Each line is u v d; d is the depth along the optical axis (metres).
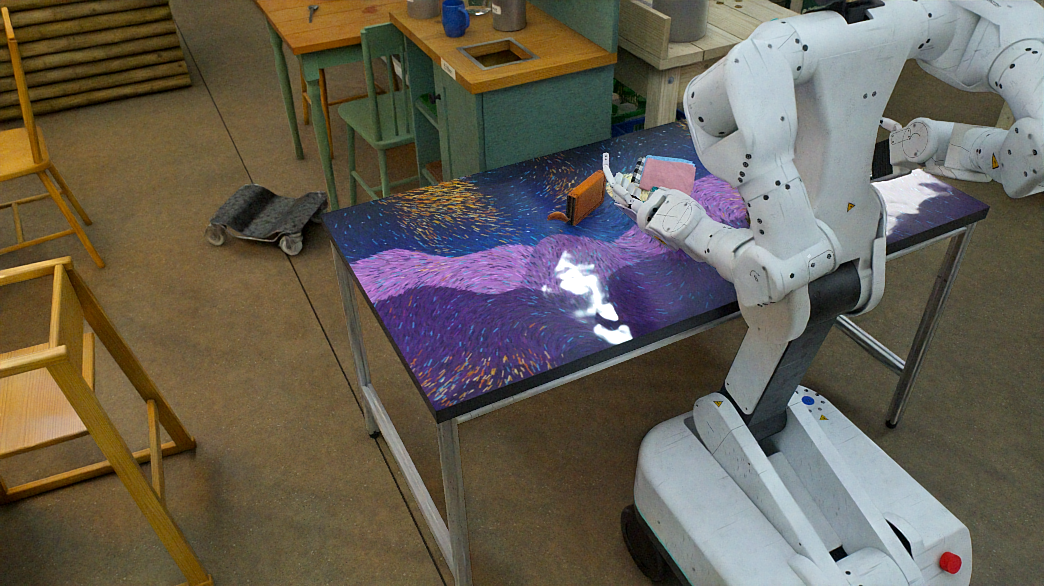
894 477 1.731
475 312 1.609
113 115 4.116
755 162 1.122
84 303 1.876
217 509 2.156
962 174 1.412
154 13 4.105
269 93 4.302
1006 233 3.135
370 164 3.660
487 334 1.555
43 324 2.788
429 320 1.591
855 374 2.526
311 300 2.871
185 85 4.368
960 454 2.264
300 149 3.680
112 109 4.174
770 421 1.746
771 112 1.110
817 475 1.723
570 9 2.367
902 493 1.698
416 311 1.615
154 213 3.355
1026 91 1.156
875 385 2.486
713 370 2.551
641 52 2.431
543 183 2.010
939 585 1.619
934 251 3.047
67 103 4.146
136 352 2.664
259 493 2.196
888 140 1.614
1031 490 2.162
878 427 2.349
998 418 2.370
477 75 2.130
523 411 2.423
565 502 2.156
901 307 2.785
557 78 2.214
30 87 4.053
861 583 1.535
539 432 2.355
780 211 1.142
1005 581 1.949
